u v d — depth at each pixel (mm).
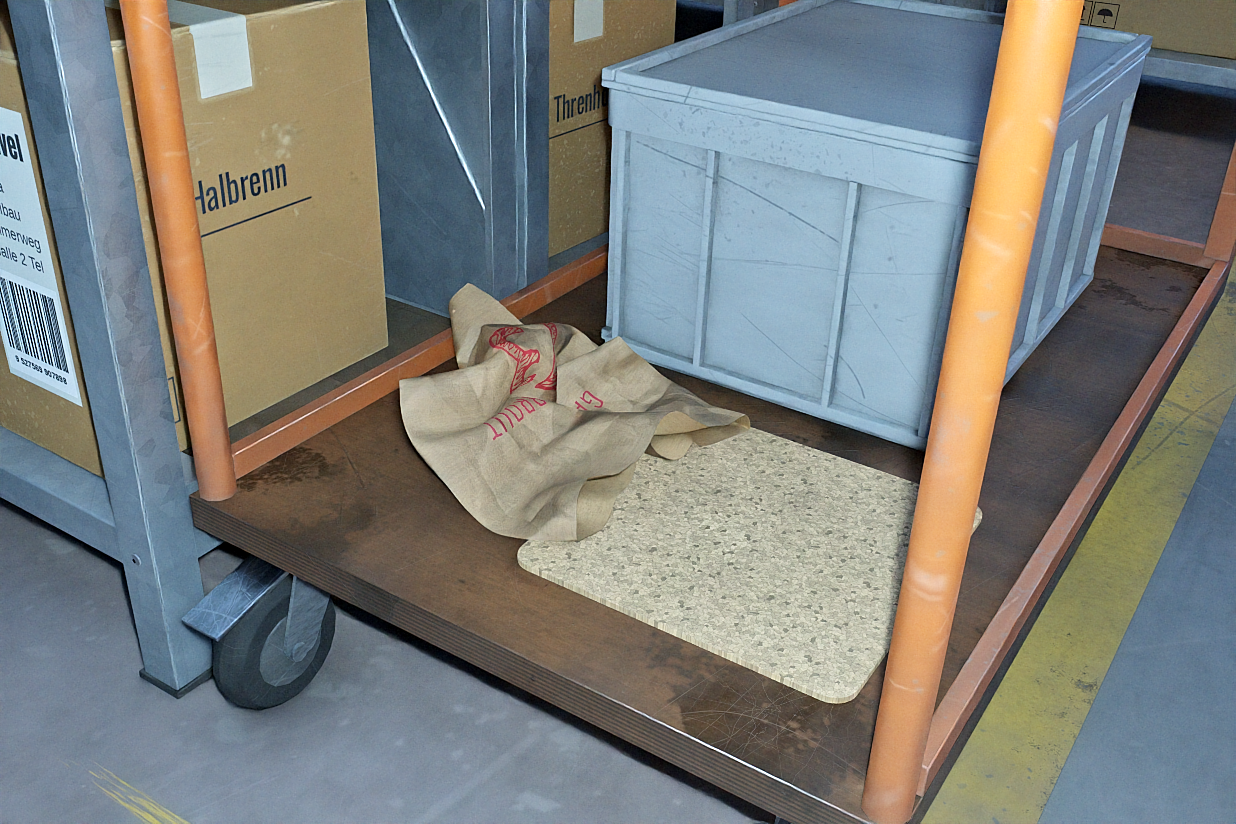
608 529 789
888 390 881
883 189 821
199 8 855
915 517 514
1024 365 1020
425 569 753
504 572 753
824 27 1074
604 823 789
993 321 458
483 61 1001
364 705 875
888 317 857
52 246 793
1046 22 404
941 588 519
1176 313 1121
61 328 827
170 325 870
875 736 575
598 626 712
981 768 840
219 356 917
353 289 1016
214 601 805
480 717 868
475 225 1093
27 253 813
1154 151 2088
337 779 814
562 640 700
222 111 852
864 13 1130
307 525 790
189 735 844
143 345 757
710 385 972
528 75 1004
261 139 888
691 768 646
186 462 904
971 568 773
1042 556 752
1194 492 1155
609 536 783
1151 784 833
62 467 893
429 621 723
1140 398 934
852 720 652
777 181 863
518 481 831
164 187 703
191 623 793
